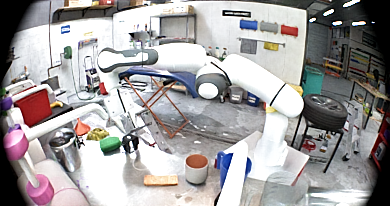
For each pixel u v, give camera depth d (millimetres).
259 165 793
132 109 763
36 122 860
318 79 3184
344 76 7593
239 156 141
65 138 540
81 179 537
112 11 4403
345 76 7634
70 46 3242
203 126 2734
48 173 204
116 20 4490
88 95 3881
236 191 105
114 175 591
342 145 2103
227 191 106
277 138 732
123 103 739
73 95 3888
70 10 3064
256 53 3353
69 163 535
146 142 2039
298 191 518
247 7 3050
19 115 409
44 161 238
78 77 3977
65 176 226
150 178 582
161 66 630
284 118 730
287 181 677
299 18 2680
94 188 513
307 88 3376
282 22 2874
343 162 1742
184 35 3852
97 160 654
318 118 1486
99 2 3705
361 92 5297
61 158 507
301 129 2634
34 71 2652
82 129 819
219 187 572
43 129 159
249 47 3090
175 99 3708
